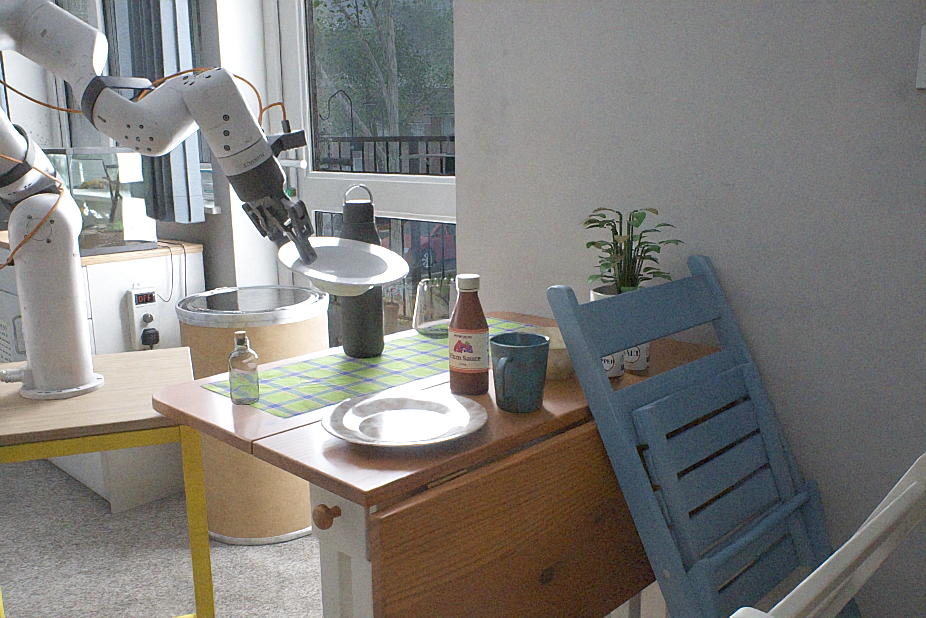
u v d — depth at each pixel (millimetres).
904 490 824
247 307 2269
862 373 1305
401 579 905
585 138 1594
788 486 1319
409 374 1310
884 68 1213
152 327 2491
